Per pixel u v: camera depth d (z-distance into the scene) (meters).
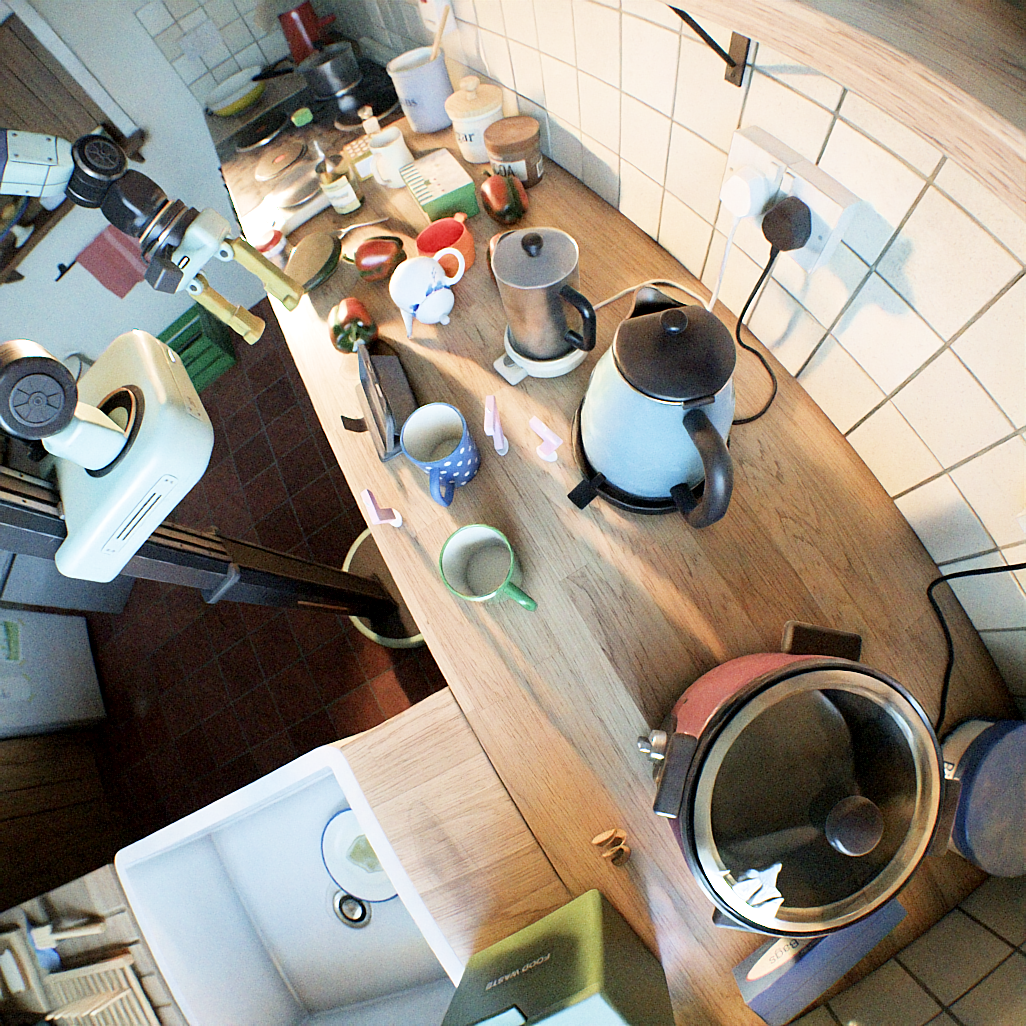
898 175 0.245
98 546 0.396
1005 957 0.239
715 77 0.323
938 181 0.220
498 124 0.616
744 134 0.325
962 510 0.367
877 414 0.424
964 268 0.244
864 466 0.486
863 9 0.106
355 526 1.611
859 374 0.417
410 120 0.765
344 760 0.529
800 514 0.490
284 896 0.702
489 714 0.503
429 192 0.634
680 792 0.306
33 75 0.751
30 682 1.322
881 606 0.447
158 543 0.537
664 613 0.495
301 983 0.652
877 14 0.104
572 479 0.550
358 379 0.646
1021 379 0.245
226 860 0.737
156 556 0.530
